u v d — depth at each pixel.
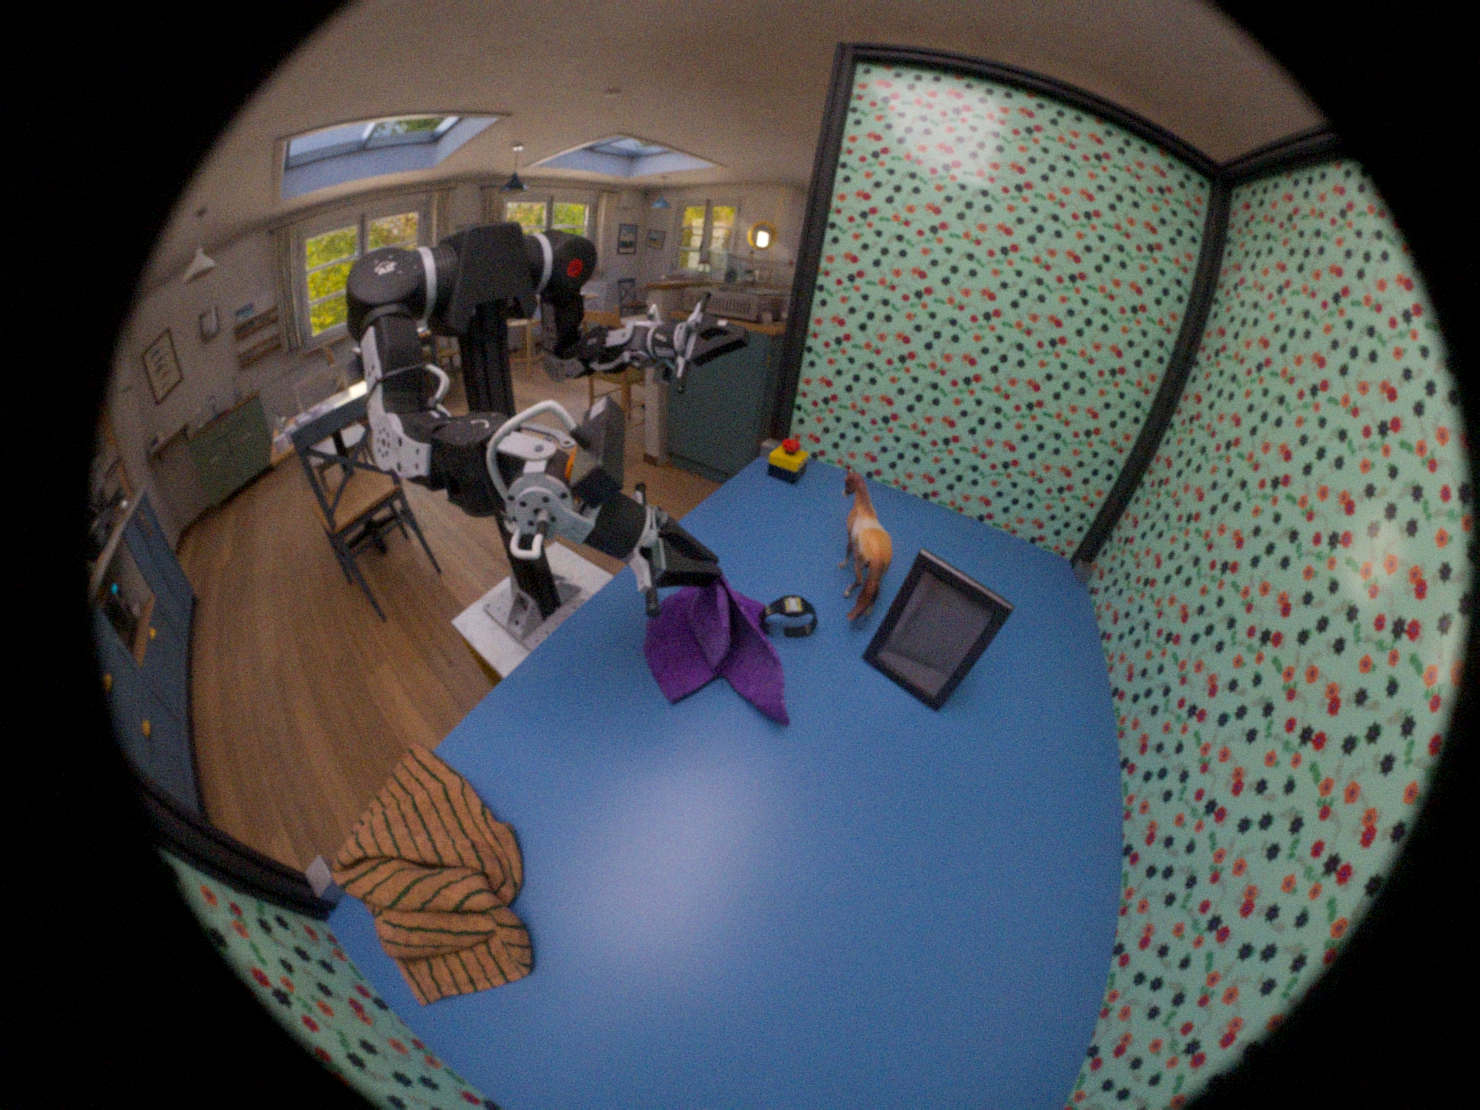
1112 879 0.264
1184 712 0.319
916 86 0.402
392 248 0.235
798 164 2.958
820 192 0.597
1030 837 0.332
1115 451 0.650
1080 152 0.354
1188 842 0.197
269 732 0.499
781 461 0.853
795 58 0.968
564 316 0.552
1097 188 0.385
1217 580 0.334
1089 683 0.529
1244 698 0.219
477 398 0.472
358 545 1.337
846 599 0.620
